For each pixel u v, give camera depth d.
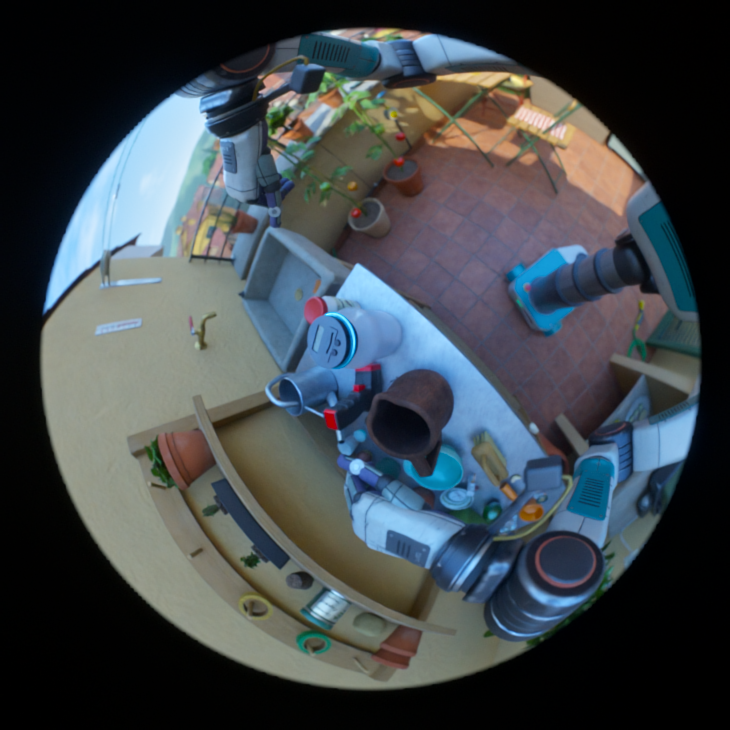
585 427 0.658
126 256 0.314
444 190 0.889
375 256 1.258
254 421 0.474
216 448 0.218
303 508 0.371
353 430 0.522
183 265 0.650
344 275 0.536
